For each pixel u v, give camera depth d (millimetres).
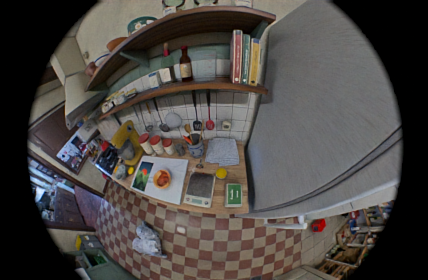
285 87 244
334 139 80
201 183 566
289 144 272
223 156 707
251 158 734
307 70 105
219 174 589
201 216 1109
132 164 643
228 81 325
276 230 811
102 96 337
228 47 294
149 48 233
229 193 487
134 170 634
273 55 229
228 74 435
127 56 154
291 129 257
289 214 187
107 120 605
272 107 384
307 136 177
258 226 934
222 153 726
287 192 242
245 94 527
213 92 524
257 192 523
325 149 108
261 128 546
